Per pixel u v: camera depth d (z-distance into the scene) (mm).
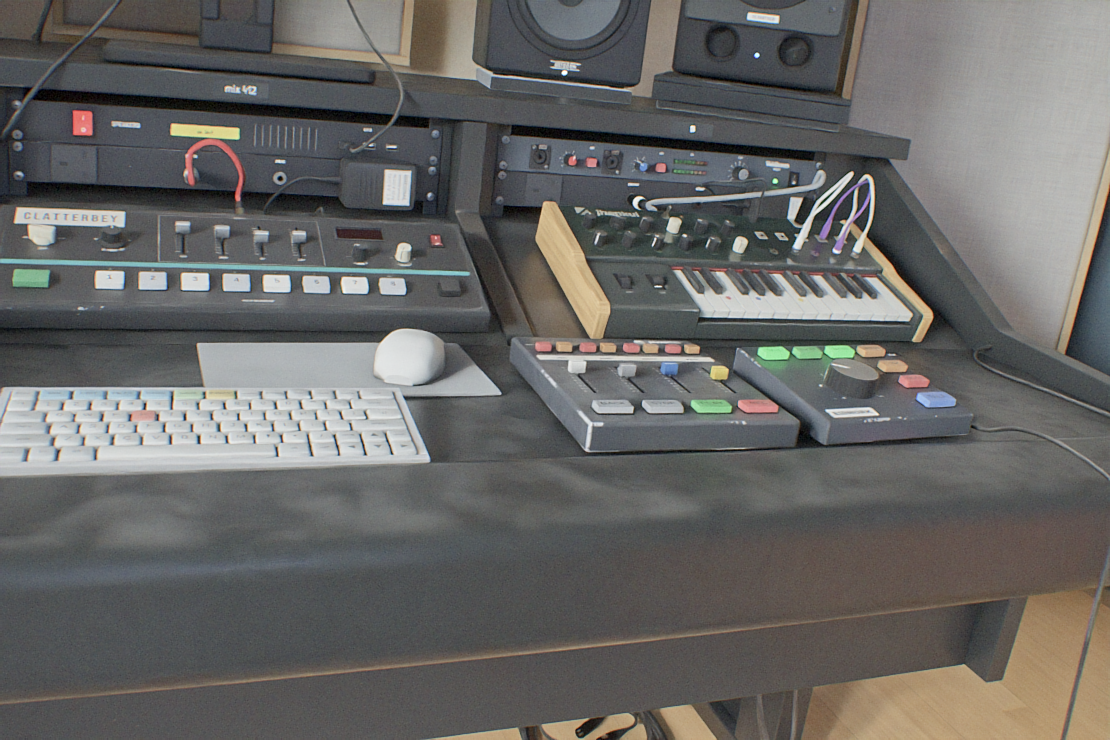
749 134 1366
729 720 1667
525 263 1223
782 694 1502
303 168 1222
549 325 1121
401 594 615
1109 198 2319
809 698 1517
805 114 1384
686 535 678
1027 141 2165
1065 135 2139
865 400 934
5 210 995
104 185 1235
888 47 2194
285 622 595
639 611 682
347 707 1009
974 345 1291
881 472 785
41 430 701
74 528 563
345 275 1047
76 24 1781
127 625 562
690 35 1408
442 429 832
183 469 693
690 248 1231
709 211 1427
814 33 1376
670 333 1136
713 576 694
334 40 1934
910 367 1174
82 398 756
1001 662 1270
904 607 774
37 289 922
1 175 1112
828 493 736
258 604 585
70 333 933
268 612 589
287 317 989
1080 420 1058
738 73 1413
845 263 1295
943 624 1267
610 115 1291
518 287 1174
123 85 1090
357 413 797
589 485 701
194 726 958
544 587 649
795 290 1226
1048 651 2076
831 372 943
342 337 1020
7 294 907
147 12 1810
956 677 1948
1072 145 2140
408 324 1035
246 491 632
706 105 1401
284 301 993
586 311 1117
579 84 1432
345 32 1936
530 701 1084
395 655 630
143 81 1096
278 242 1062
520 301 1149
